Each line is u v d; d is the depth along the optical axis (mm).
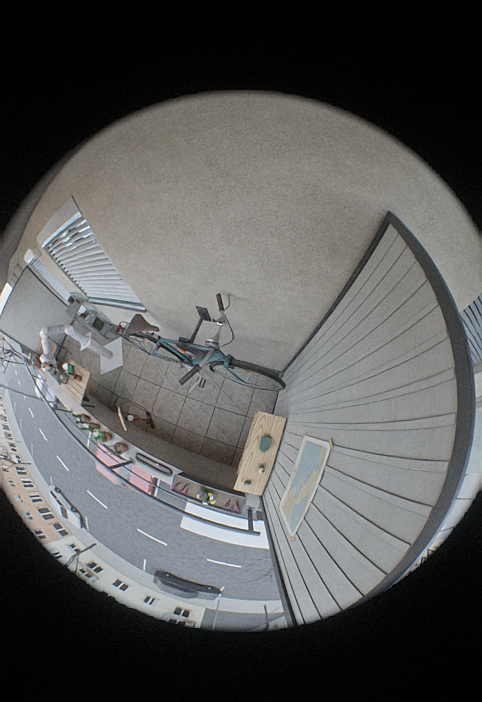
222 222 562
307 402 896
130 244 736
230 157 265
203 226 596
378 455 250
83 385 1386
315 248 560
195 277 962
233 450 1877
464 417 65
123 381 2163
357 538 149
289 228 515
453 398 104
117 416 1867
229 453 1864
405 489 130
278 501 693
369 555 81
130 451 1209
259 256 701
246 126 125
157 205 484
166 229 628
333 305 805
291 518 463
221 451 1873
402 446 195
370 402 360
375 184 185
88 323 1888
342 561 121
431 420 142
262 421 1183
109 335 2434
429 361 181
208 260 803
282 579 199
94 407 1626
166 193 423
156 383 2155
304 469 593
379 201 237
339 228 427
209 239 666
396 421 240
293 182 322
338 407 529
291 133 128
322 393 716
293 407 1155
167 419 1998
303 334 1216
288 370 1795
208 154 252
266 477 1042
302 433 805
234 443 1906
